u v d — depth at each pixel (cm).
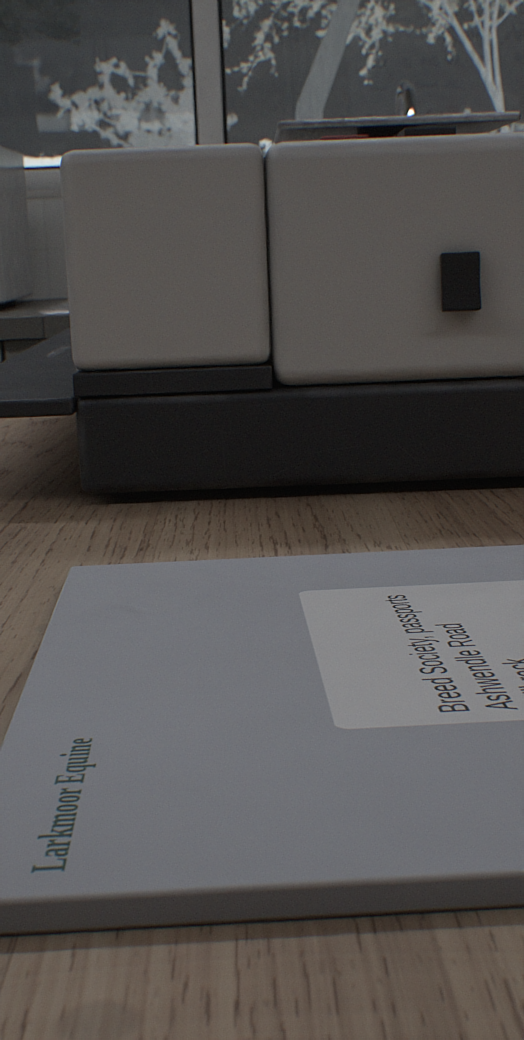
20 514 61.8
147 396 62.0
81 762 30.4
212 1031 21.3
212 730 32.0
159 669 36.6
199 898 24.3
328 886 24.4
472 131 85.1
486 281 60.8
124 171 59.8
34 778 29.6
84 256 60.6
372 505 60.6
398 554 48.3
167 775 29.4
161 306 61.0
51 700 34.5
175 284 60.8
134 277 60.7
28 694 35.1
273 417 62.0
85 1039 21.2
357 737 31.2
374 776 28.9
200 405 61.9
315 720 32.4
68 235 60.5
